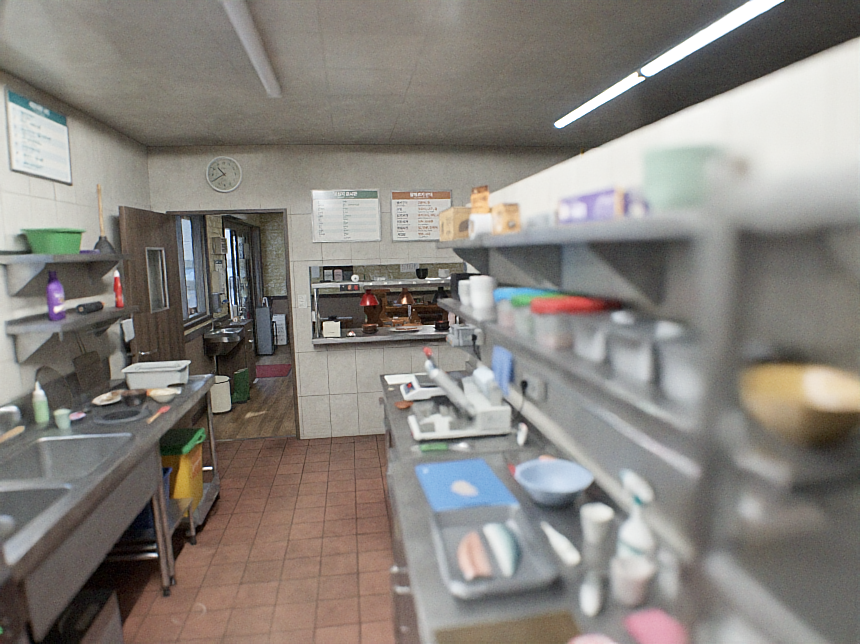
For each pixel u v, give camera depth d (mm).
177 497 3125
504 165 4778
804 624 382
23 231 2442
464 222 2607
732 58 2536
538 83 2956
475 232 2286
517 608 1176
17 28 1949
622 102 3354
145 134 3846
